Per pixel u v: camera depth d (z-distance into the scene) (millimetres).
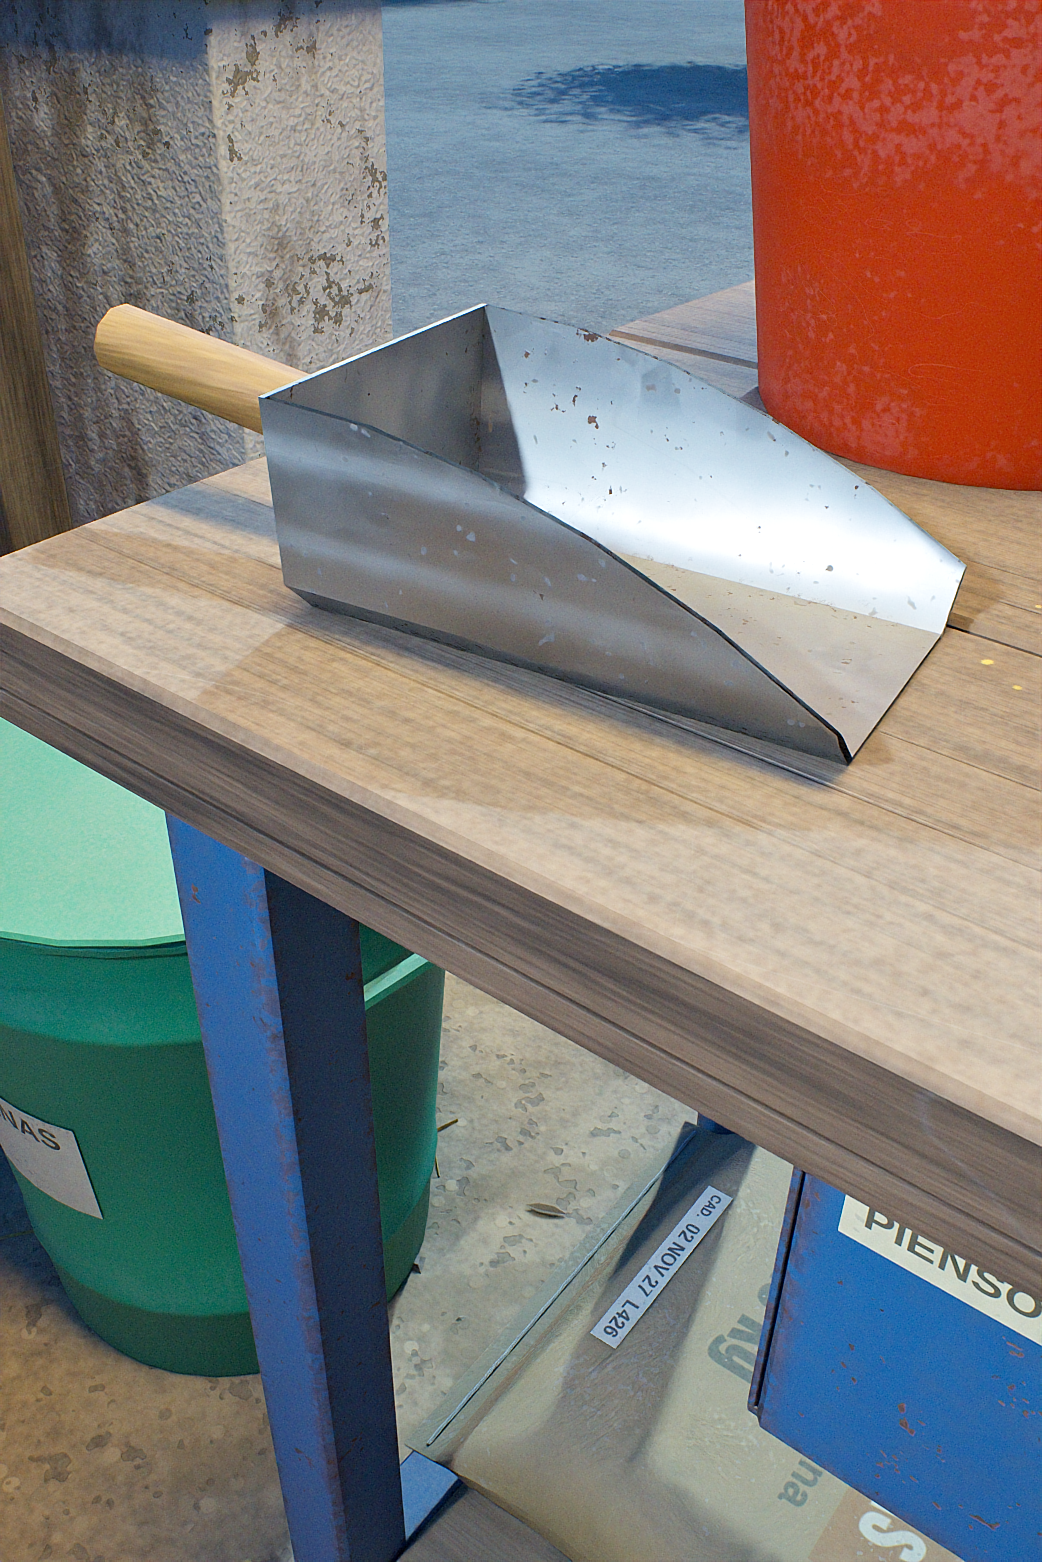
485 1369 827
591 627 354
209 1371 1069
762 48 488
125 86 1141
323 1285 598
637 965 300
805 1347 391
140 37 1105
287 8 1103
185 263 1192
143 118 1145
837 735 335
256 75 1105
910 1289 352
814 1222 365
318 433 367
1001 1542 374
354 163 1222
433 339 432
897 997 279
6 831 820
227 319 1189
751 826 328
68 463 1447
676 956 292
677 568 443
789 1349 396
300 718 367
